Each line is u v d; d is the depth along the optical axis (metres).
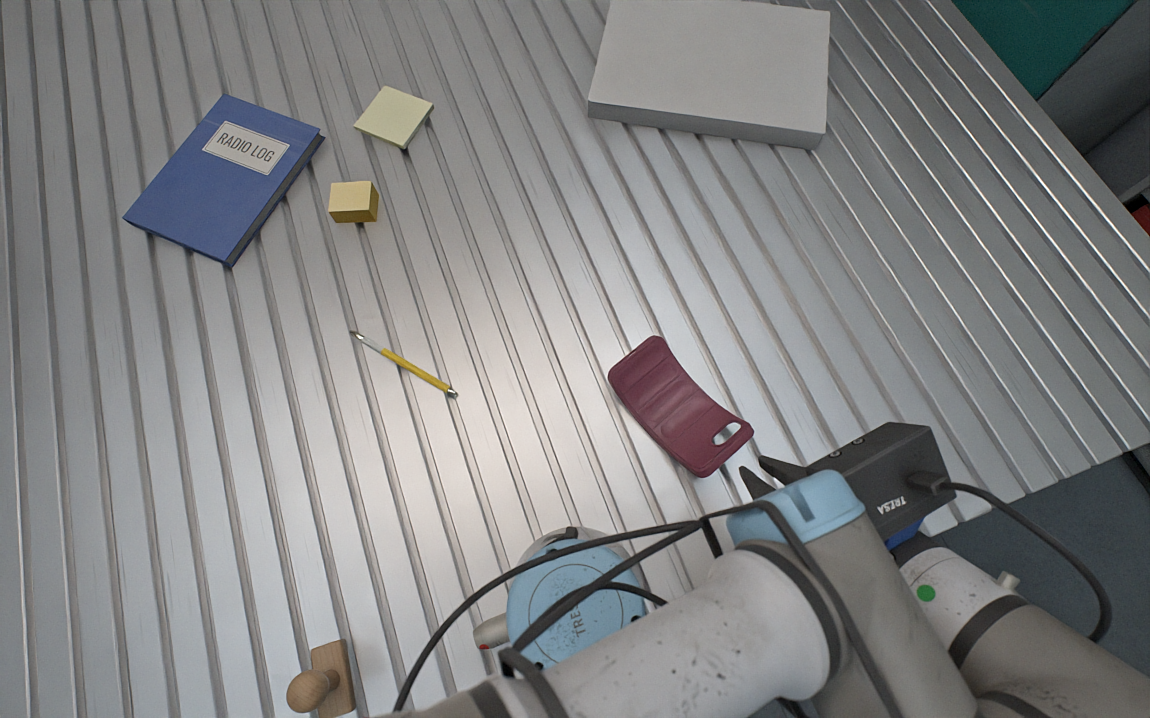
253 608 0.553
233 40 0.788
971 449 0.588
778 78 0.718
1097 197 0.691
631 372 0.587
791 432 0.596
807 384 0.613
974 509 0.568
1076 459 0.584
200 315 0.657
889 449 0.308
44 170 0.716
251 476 0.584
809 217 0.684
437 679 0.520
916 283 0.653
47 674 0.524
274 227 0.685
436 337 0.635
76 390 0.617
